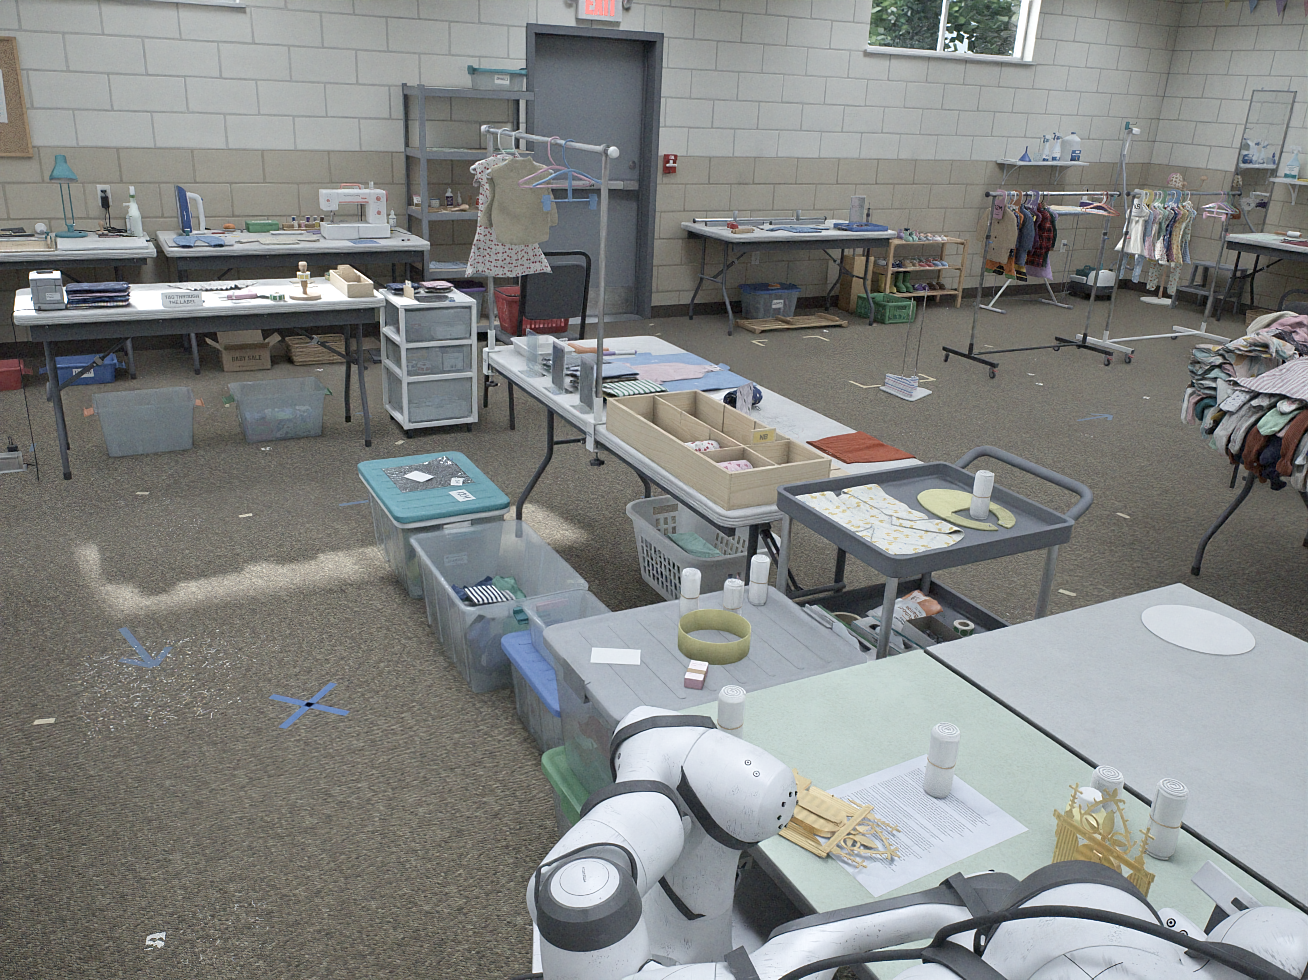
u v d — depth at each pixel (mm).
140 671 3221
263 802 2679
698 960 1392
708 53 7847
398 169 7086
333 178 6912
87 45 6056
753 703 1846
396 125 6987
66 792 2679
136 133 6312
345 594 3754
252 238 6410
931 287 9340
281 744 2910
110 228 6414
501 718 3078
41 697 3067
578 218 7965
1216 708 1904
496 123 7289
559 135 7684
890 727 1797
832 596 2773
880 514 2514
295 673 3252
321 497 4583
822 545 4358
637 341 4364
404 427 5304
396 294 5334
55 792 2677
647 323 8185
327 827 2603
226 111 6496
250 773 2786
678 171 8051
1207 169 9887
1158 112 10218
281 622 3544
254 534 4192
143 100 6273
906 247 9324
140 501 4448
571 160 7789
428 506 3665
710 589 3607
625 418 3115
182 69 6314
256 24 6416
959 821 1572
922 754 1728
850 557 4259
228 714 3032
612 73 7715
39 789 2685
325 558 4019
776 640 2288
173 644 3378
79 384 5957
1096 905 673
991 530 2463
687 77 7831
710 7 7735
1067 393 6820
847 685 1917
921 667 1990
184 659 3297
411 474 3930
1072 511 2479
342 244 6360
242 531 4214
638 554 3962
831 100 8471
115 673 3204
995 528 2465
